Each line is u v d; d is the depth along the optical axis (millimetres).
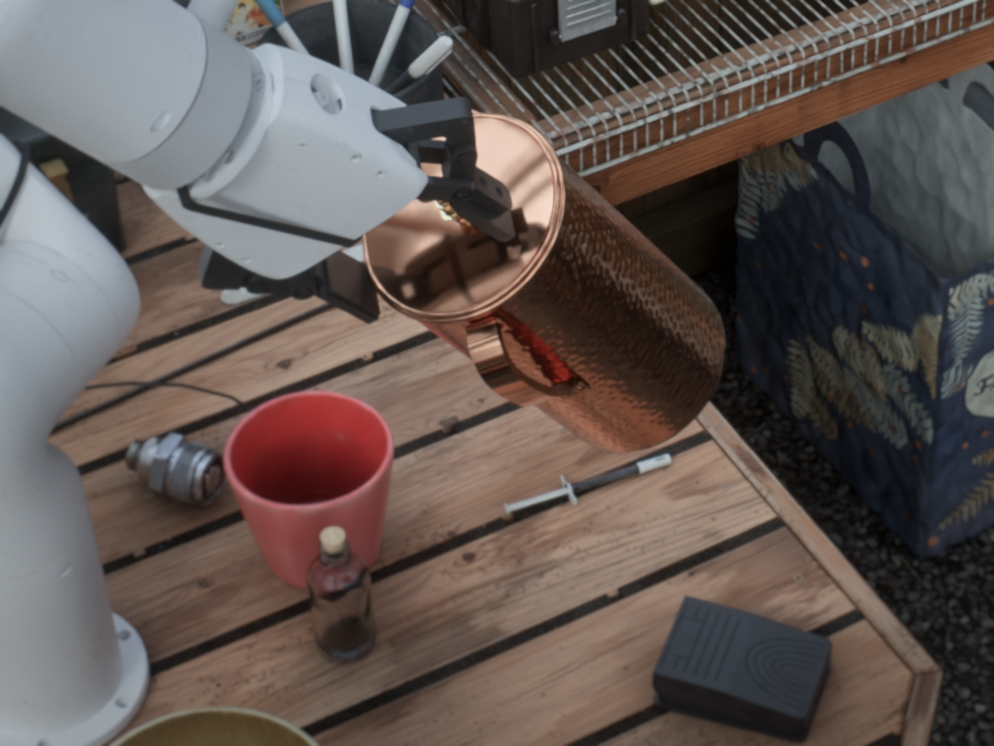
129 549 1674
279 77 1102
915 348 2572
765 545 1676
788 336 2825
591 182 2090
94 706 1542
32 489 1417
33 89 1016
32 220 1453
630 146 2092
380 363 1821
